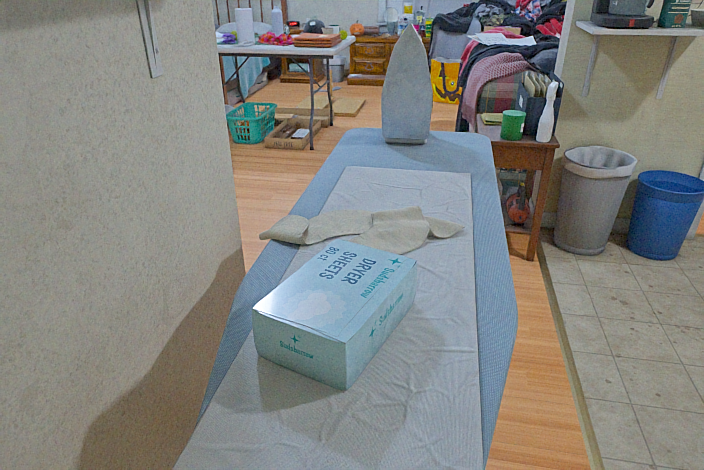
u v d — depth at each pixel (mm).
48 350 453
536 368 1745
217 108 739
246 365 522
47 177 434
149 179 585
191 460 422
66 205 459
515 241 2547
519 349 1832
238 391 490
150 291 607
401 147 1154
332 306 508
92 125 483
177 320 678
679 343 1855
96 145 491
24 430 434
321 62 6232
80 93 464
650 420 1543
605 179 2202
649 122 2349
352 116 4669
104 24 487
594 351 1820
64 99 445
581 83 2328
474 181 969
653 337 1886
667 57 2209
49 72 426
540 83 2216
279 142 3838
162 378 653
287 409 470
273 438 441
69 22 443
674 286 2183
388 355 534
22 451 434
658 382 1683
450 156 1097
